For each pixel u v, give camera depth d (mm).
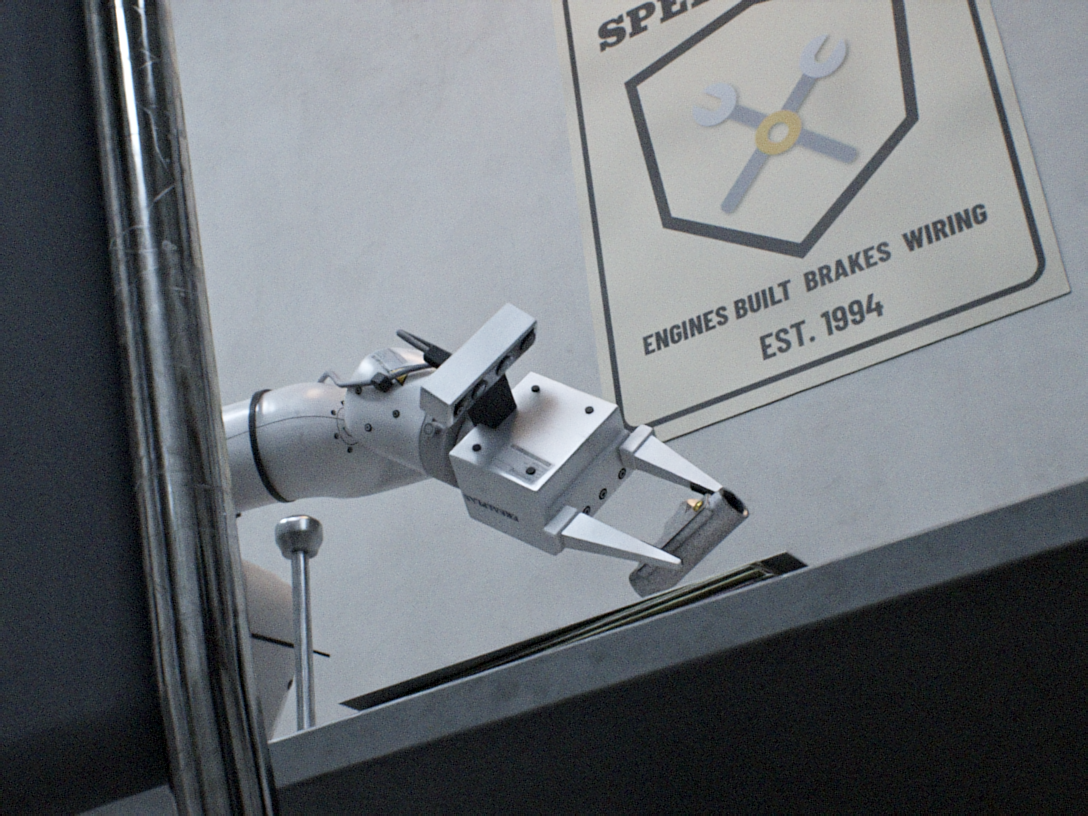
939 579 654
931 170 1582
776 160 1674
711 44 1766
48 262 454
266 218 2017
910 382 1520
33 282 455
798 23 1719
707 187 1705
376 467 1348
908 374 1523
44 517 434
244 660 404
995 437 1461
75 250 453
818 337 1580
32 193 463
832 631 678
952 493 1463
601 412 1205
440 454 1229
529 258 1792
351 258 1924
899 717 773
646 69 1799
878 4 1677
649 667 704
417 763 762
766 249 1643
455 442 1235
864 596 667
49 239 457
